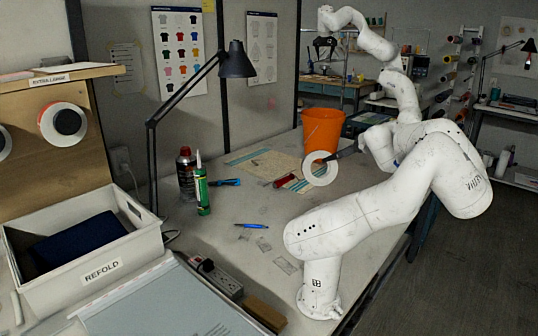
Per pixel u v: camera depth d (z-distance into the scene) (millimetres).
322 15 1281
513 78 2908
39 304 545
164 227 1115
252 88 1852
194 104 1551
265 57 1847
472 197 461
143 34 1239
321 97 4654
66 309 593
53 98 531
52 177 788
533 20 2573
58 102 504
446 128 544
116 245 652
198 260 895
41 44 694
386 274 1604
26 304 591
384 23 3649
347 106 4402
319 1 4158
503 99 2810
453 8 3088
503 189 2936
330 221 527
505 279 1782
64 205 808
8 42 631
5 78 466
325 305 740
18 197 727
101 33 1105
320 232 545
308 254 596
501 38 2850
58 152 784
